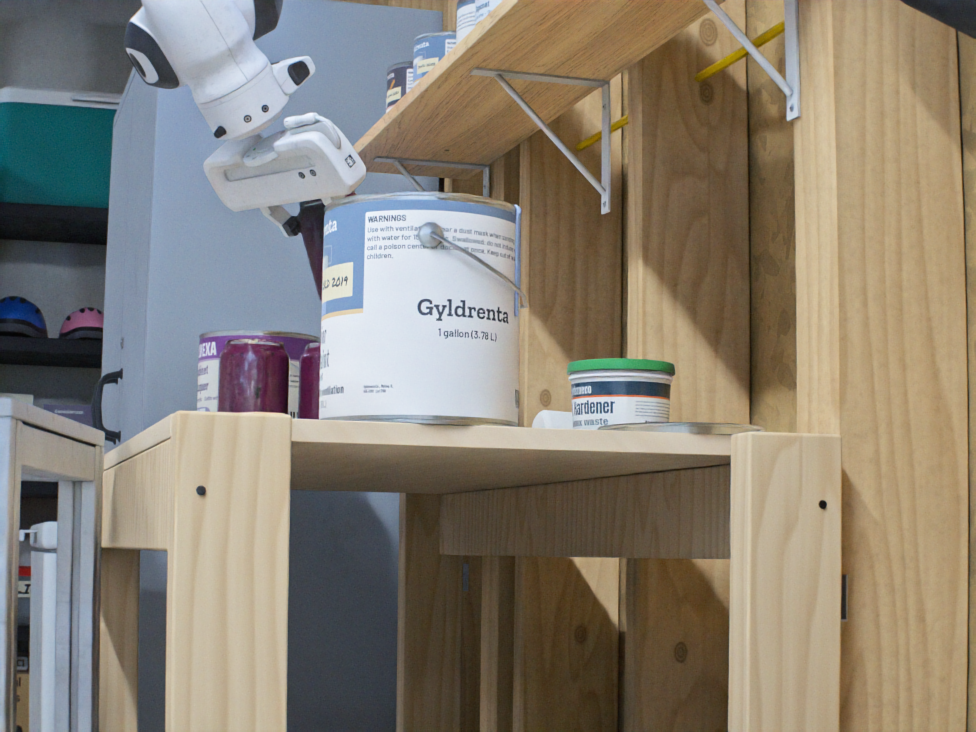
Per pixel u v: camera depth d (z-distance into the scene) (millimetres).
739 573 1438
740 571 1437
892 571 1499
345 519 2687
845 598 1457
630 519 1815
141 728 2558
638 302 1955
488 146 2415
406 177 2502
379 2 3610
